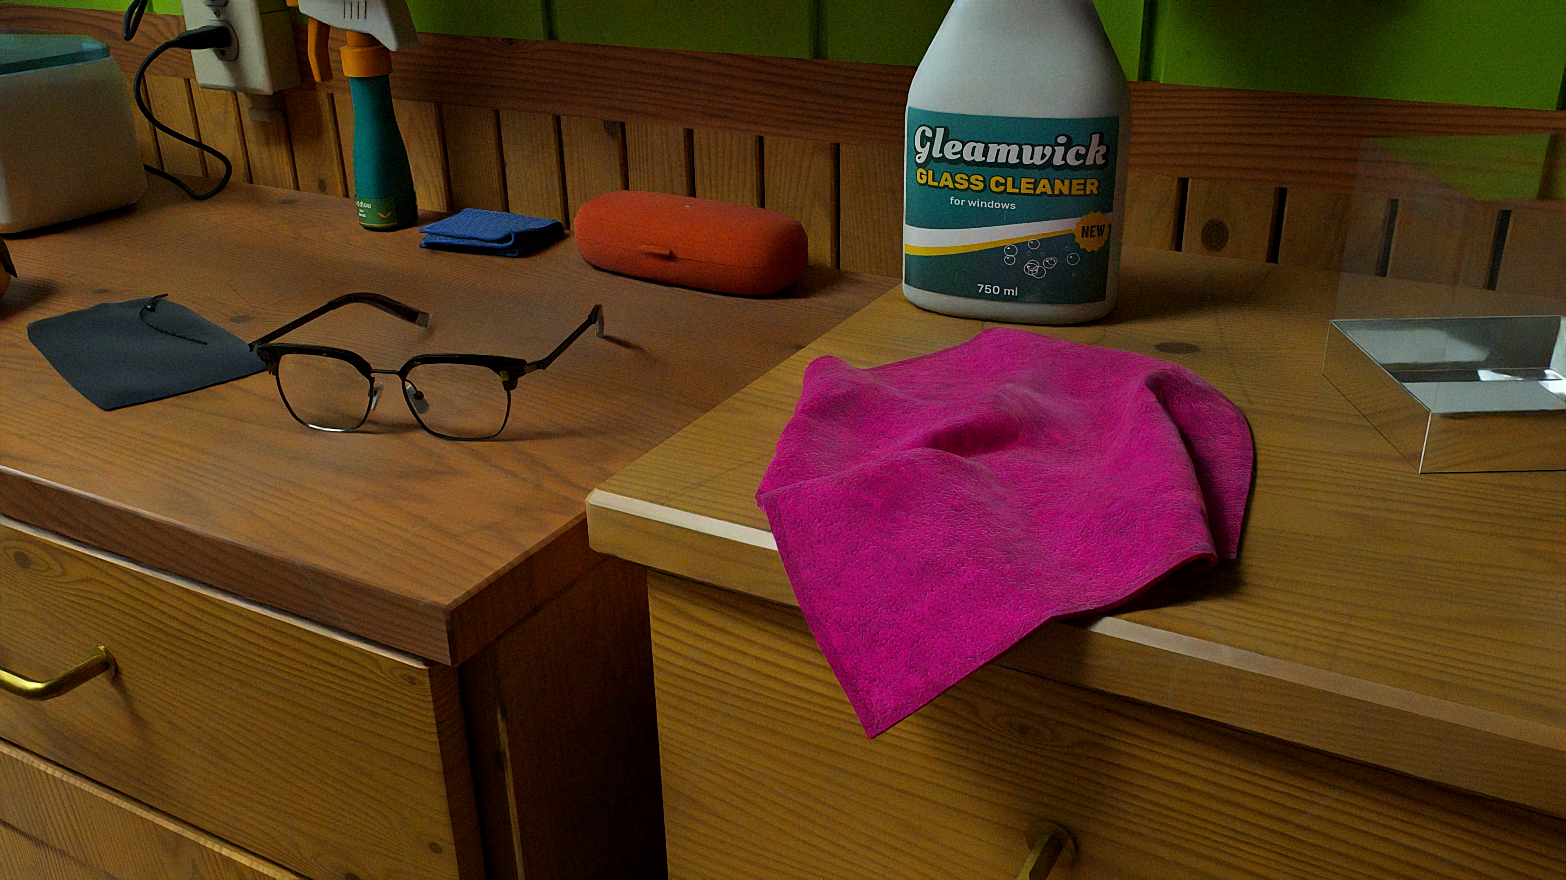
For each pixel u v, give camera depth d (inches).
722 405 22.76
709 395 27.27
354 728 22.53
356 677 21.96
